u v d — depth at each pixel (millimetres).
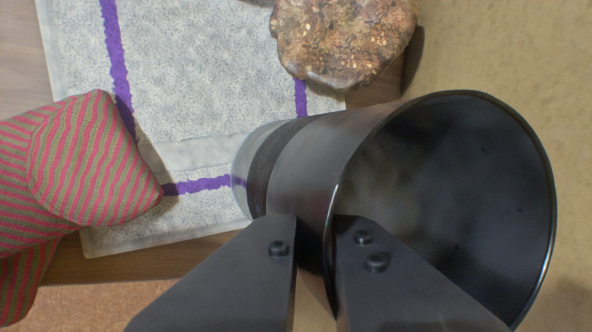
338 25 263
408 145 201
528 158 134
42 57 238
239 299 80
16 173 228
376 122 107
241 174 240
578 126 192
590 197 184
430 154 188
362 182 273
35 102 239
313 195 114
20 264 228
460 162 170
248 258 97
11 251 222
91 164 230
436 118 155
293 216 126
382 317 74
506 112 121
